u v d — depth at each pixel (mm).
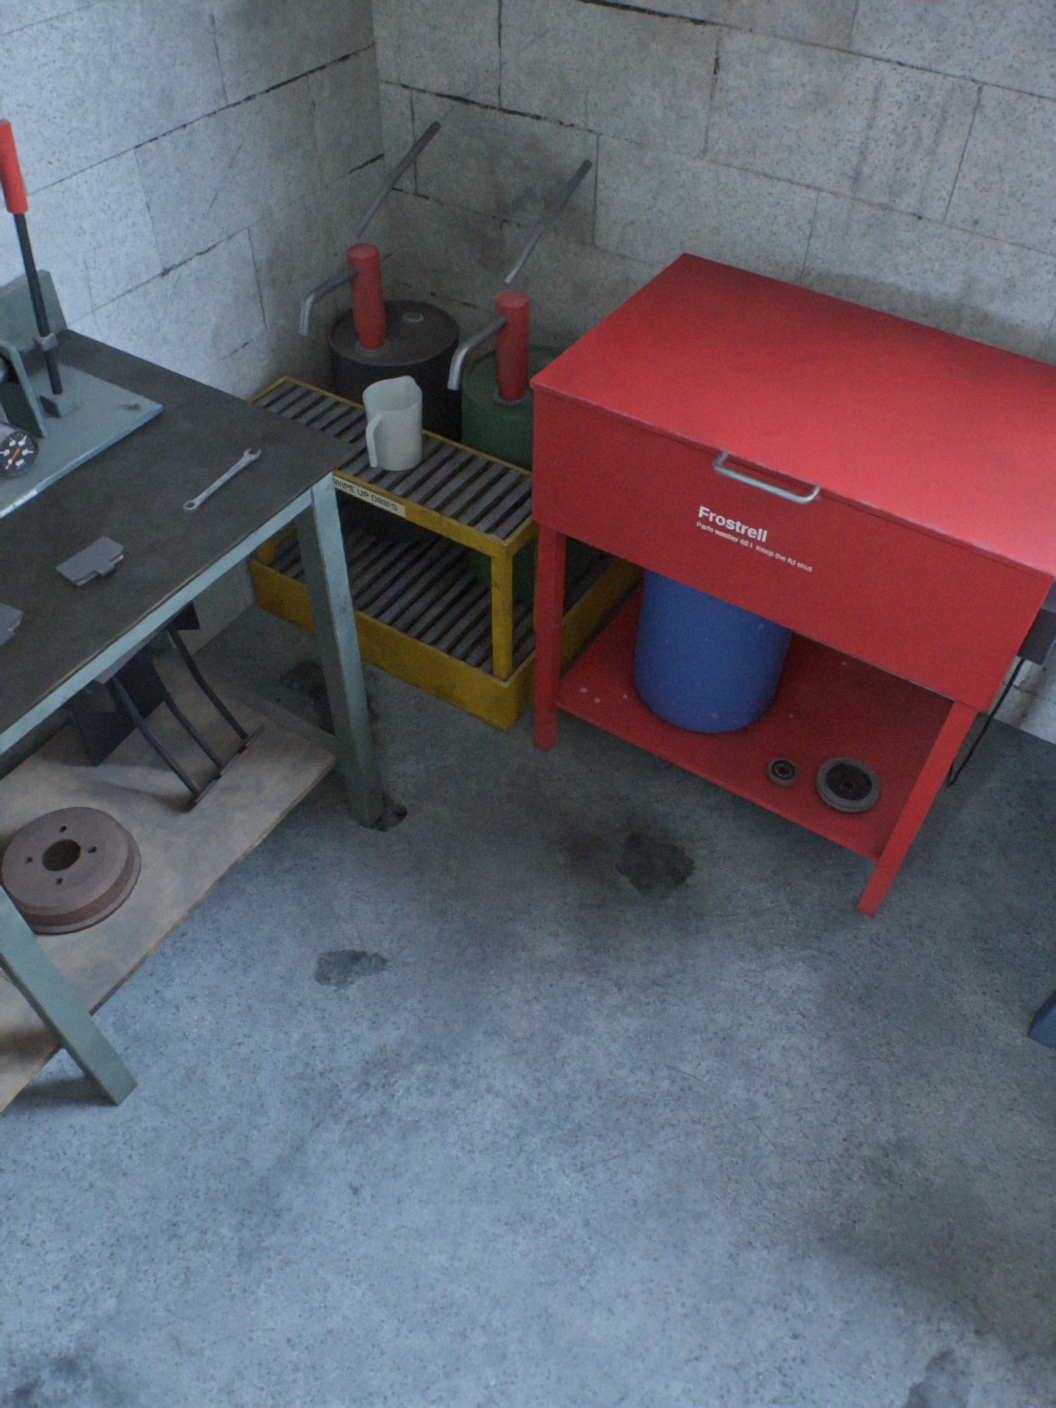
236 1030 1850
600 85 1915
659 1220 1650
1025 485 1449
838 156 1767
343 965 1937
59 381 1520
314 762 1996
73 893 1727
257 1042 1837
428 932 1985
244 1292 1571
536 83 1981
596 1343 1533
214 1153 1708
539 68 1957
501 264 2303
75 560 1326
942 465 1476
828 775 2022
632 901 2035
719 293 1795
